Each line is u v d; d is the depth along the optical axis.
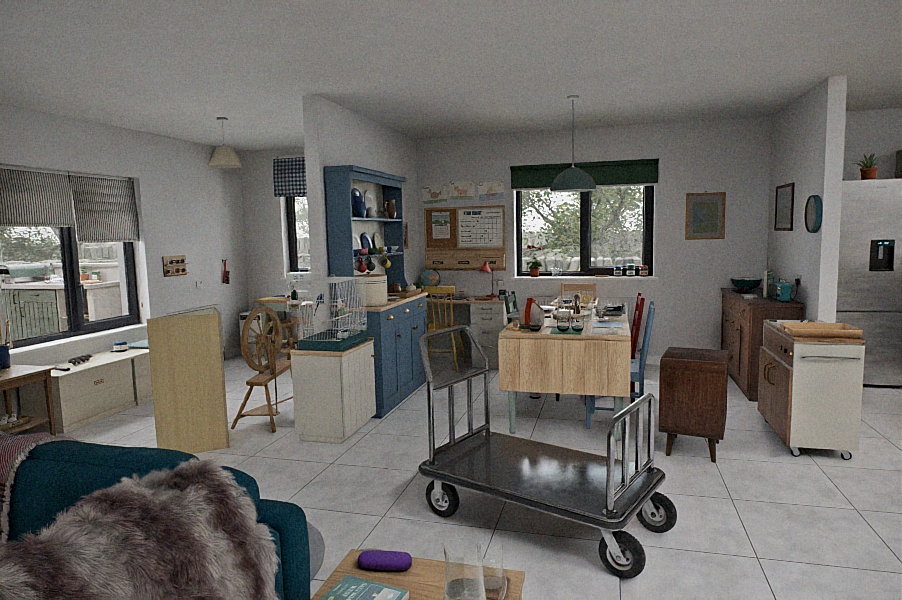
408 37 3.238
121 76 3.866
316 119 4.538
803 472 3.519
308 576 1.899
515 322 4.378
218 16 2.857
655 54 3.661
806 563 2.575
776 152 5.664
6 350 4.370
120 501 1.455
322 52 3.469
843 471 3.518
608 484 2.454
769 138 5.858
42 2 2.627
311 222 4.649
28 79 3.873
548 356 4.087
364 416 4.454
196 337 3.996
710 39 3.386
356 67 3.801
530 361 4.124
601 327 4.323
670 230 6.201
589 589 2.431
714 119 5.957
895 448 3.852
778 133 5.598
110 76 3.858
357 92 4.477
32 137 4.767
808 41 3.457
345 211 4.618
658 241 6.213
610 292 6.435
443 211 6.807
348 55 3.540
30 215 4.799
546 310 5.197
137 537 1.334
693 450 3.911
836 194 4.370
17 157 4.647
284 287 7.488
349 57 3.581
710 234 6.095
